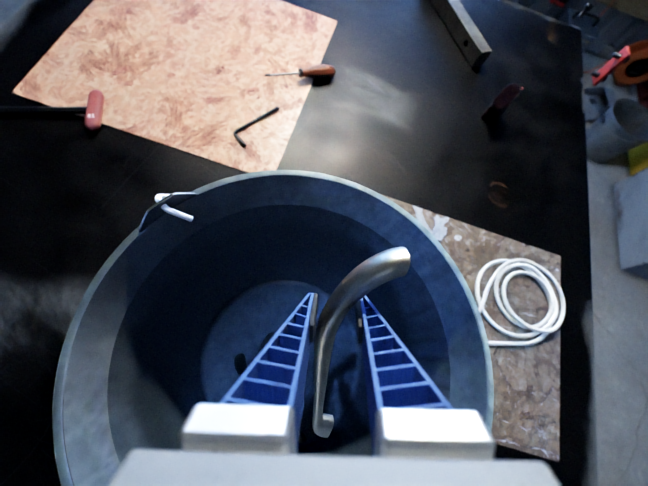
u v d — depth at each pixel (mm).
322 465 70
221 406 89
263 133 593
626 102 1851
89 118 530
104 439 236
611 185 1943
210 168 554
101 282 247
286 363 124
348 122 637
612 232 1820
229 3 692
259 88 627
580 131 738
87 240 481
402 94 686
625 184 1874
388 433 81
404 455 80
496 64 770
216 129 580
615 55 551
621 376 1528
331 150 607
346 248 384
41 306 441
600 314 1625
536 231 622
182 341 385
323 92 652
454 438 80
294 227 369
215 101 600
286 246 406
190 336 405
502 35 812
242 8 693
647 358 1583
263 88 628
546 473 68
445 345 309
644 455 1416
